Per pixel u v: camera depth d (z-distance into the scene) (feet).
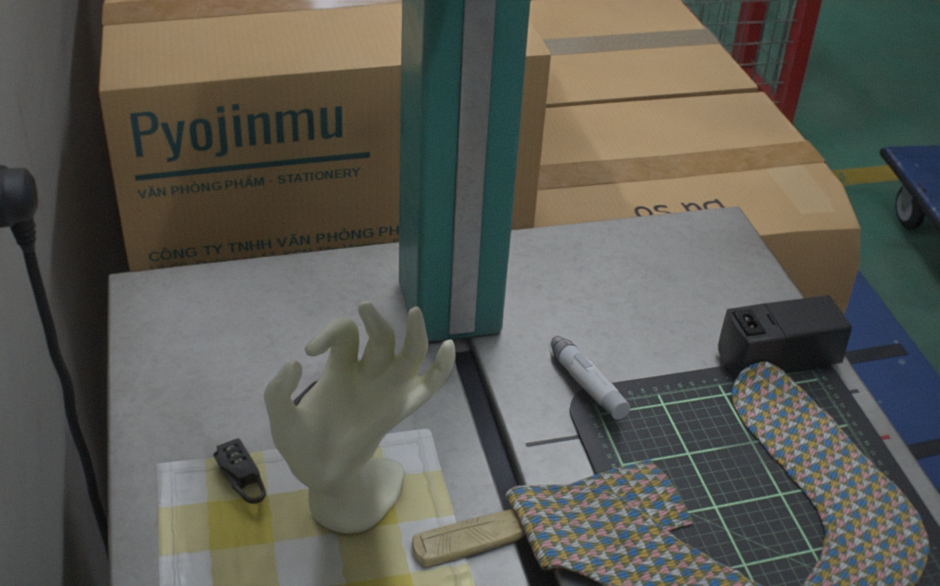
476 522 2.359
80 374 4.059
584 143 4.407
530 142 3.481
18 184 2.094
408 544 2.340
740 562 2.324
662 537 2.351
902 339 5.968
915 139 8.584
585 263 3.126
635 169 4.281
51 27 4.239
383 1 3.527
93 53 5.825
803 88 9.123
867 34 10.029
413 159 2.565
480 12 2.271
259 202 3.383
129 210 3.286
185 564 2.268
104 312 5.096
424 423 2.621
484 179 2.548
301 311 2.911
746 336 2.686
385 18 3.436
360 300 2.957
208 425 2.581
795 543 2.368
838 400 2.721
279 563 2.284
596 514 2.389
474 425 2.625
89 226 4.883
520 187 3.583
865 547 2.349
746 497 2.467
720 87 4.817
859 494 2.468
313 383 2.652
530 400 2.697
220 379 2.701
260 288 2.976
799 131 8.568
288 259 3.078
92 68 5.701
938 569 2.319
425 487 2.466
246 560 2.285
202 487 2.431
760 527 2.400
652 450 2.568
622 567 2.290
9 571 2.450
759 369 2.714
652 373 2.789
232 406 2.633
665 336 2.901
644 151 4.391
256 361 2.757
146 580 2.233
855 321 6.071
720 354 2.823
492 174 2.545
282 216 3.436
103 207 5.574
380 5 3.508
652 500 2.424
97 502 2.796
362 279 3.026
